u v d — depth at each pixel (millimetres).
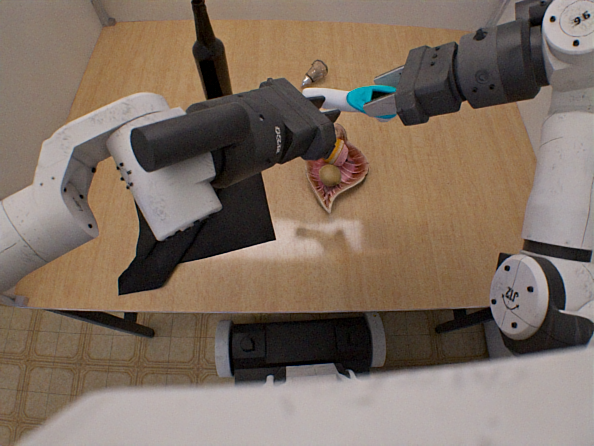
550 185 319
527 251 338
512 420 55
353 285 700
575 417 54
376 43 996
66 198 267
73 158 266
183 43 957
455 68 389
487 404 59
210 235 726
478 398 61
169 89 884
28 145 695
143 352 1289
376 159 827
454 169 828
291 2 965
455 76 391
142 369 1263
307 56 957
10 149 641
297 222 750
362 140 847
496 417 56
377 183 800
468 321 1121
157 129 244
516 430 53
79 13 850
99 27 958
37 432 62
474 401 60
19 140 666
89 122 264
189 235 707
